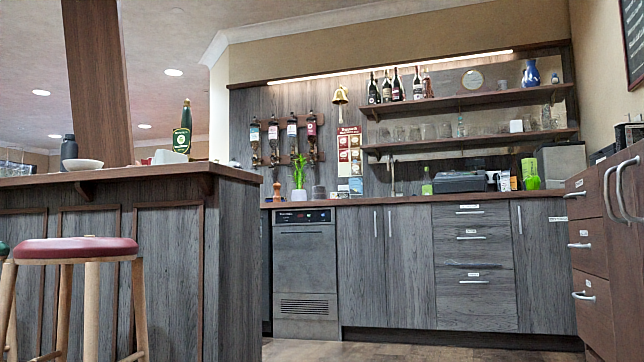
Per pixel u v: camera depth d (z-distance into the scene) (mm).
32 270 1914
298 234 3051
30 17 3706
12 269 1300
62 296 1538
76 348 1800
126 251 1387
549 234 2576
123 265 1775
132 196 1799
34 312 1885
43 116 6652
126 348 1729
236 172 1793
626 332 1093
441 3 3503
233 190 1786
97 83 2276
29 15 3673
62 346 1533
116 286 1764
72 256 1271
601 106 2620
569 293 2513
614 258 1150
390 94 3413
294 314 2997
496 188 3164
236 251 1781
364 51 3670
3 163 8251
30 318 1888
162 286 1711
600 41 2566
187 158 1855
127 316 1744
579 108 3110
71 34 2305
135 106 6251
